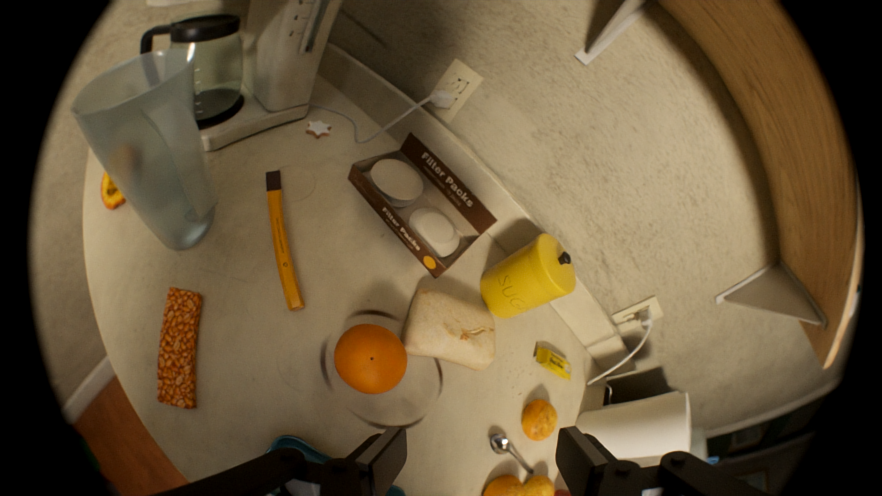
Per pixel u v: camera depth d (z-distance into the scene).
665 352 0.358
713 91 0.113
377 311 0.257
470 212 0.363
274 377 0.158
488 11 0.229
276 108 0.251
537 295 0.285
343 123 0.378
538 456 0.251
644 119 0.213
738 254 0.179
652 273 0.317
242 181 0.220
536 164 0.355
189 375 0.095
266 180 0.233
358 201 0.316
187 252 0.145
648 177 0.254
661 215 0.265
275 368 0.163
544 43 0.228
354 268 0.267
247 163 0.233
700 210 0.213
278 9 0.125
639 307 0.357
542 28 0.213
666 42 0.122
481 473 0.202
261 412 0.131
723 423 0.257
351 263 0.268
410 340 0.233
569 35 0.201
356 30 0.341
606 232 0.343
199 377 0.107
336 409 0.176
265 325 0.177
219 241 0.176
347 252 0.271
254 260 0.197
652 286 0.327
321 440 0.149
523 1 0.194
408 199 0.328
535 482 0.203
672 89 0.159
